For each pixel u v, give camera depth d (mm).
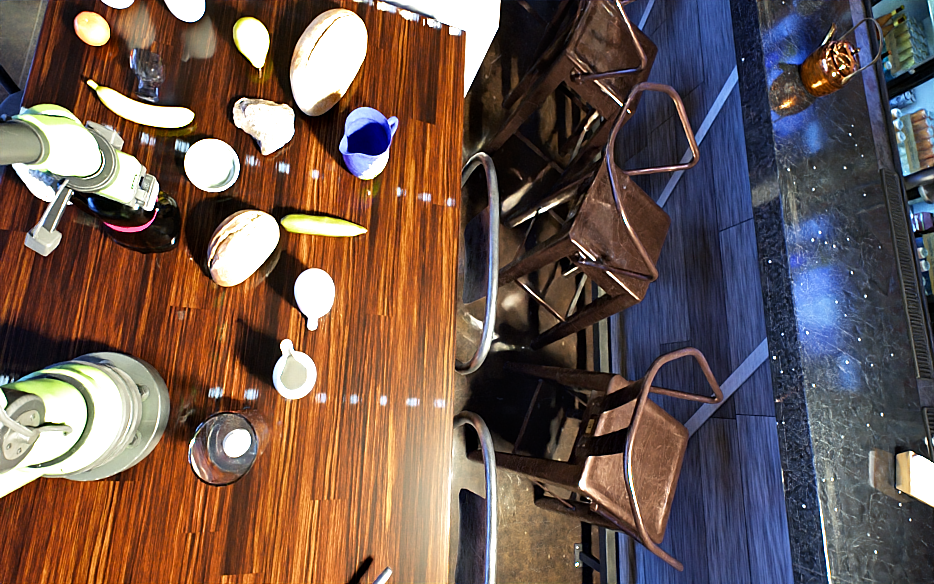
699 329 1565
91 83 736
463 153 2042
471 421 900
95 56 762
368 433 806
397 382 841
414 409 843
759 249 1141
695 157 1230
